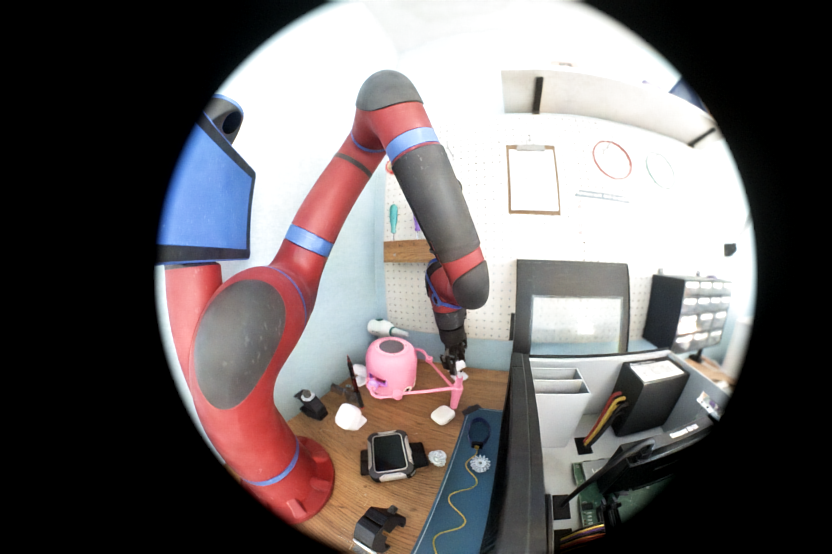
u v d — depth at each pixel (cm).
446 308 44.8
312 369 38.9
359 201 57.5
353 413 29.8
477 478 20.5
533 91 36.3
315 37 16.8
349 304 55.7
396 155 22.8
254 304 11.7
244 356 9.3
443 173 24.2
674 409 15.2
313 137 34.1
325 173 28.6
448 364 46.8
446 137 53.4
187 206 5.2
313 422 27.8
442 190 24.7
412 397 43.6
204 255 8.8
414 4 25.7
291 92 21.9
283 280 17.9
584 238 46.1
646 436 16.7
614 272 43.5
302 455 15.0
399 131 20.7
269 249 29.0
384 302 69.4
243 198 16.0
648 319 40.1
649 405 17.9
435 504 15.3
